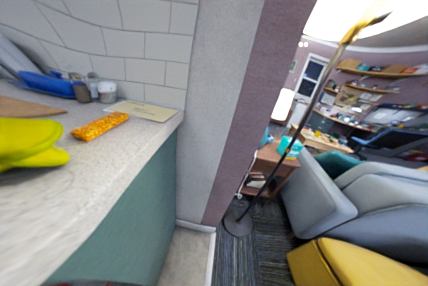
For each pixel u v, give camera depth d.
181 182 0.593
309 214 0.705
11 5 0.301
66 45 0.321
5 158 0.092
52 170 0.125
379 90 2.639
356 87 2.719
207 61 0.320
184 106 0.391
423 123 3.114
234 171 0.512
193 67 0.332
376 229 0.579
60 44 0.323
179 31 0.279
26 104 0.232
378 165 0.559
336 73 2.718
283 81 0.319
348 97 2.939
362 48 2.408
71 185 0.115
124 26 0.279
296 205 0.855
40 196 0.103
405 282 0.500
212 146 0.462
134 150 0.192
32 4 0.291
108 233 0.159
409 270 0.543
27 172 0.120
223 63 0.318
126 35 0.290
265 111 0.371
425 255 0.614
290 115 3.101
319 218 0.631
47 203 0.099
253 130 0.409
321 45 2.482
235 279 0.624
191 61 0.324
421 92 2.779
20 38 0.335
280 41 0.269
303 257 0.612
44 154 0.110
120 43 0.302
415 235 0.544
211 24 0.269
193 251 0.729
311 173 0.805
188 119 0.418
